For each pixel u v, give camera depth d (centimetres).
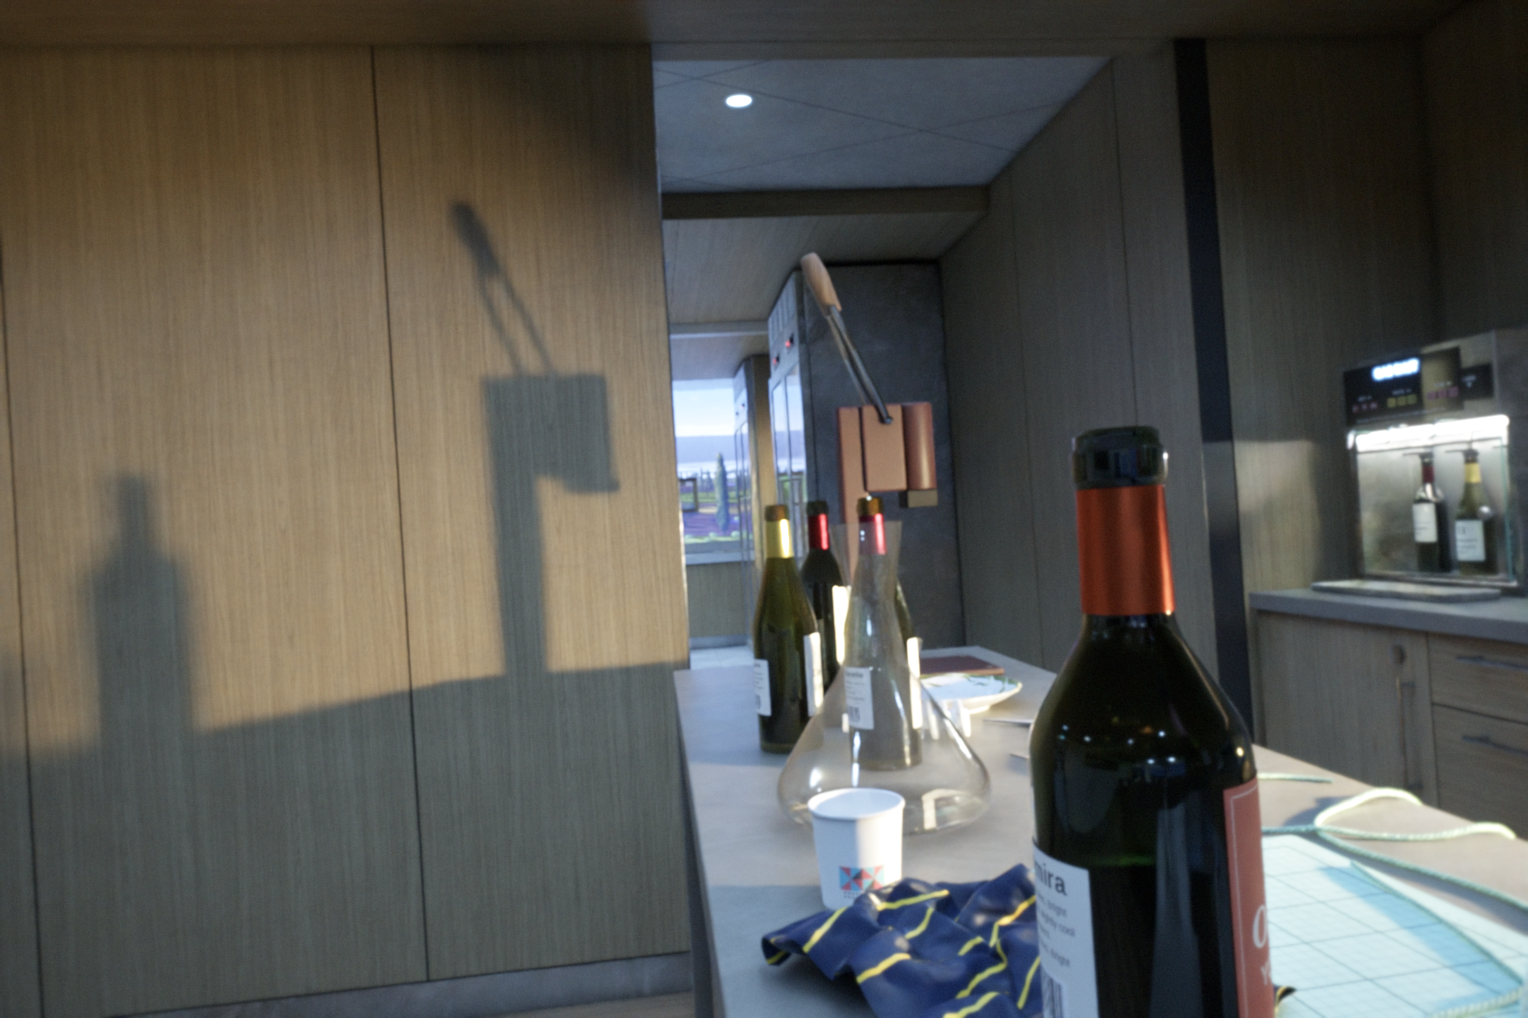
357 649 249.8
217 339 247.4
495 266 255.5
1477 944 57.5
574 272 257.8
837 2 246.9
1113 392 325.4
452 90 255.1
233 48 249.2
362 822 249.1
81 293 244.0
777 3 245.5
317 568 249.0
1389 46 285.5
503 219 256.0
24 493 241.6
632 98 260.3
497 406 254.9
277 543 248.1
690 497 1010.8
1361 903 65.2
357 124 252.3
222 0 228.3
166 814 243.9
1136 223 303.7
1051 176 362.6
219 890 244.9
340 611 249.5
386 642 250.6
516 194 256.4
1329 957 58.0
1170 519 294.8
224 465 247.0
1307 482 280.0
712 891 75.7
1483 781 200.1
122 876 242.5
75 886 241.2
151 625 244.3
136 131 246.2
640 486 258.6
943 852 81.0
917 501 169.6
